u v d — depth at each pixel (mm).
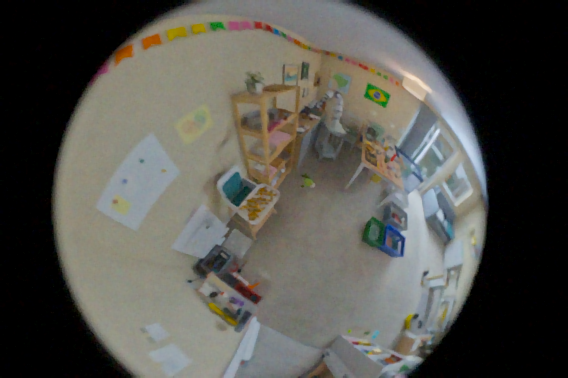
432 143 891
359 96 1626
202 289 973
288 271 1499
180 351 218
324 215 1845
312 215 1854
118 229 414
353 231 1693
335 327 1033
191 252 1260
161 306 446
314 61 1233
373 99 1448
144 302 344
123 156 332
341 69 1312
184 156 760
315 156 2466
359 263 1452
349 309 1140
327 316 1144
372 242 1419
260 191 1224
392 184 1304
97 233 232
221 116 838
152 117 385
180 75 338
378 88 1145
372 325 890
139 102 249
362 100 1658
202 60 354
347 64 1119
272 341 1013
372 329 846
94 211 207
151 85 240
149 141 449
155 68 173
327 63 1348
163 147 569
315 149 2543
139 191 522
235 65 560
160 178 647
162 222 808
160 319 338
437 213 1175
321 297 1294
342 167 2320
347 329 974
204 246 1394
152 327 234
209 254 1475
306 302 1282
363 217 1789
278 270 1511
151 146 479
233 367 284
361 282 1309
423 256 1194
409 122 1141
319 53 1123
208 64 411
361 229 1696
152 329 221
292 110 1768
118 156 299
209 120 767
